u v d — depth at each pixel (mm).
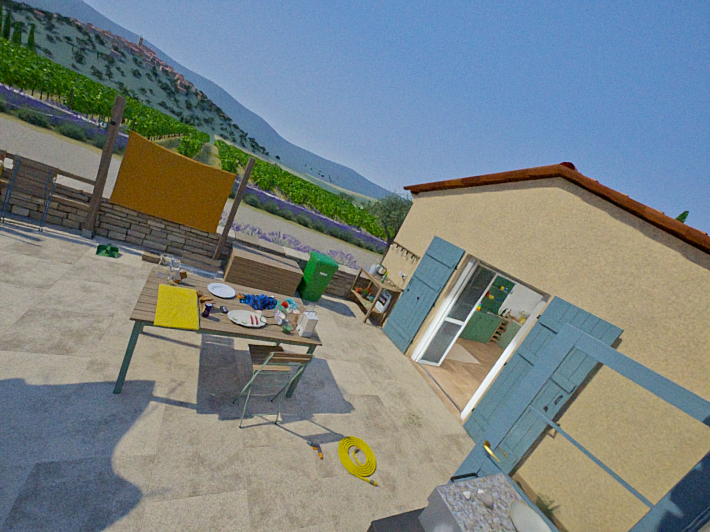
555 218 3689
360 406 3370
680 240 2717
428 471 2931
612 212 3211
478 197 4772
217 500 1891
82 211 3981
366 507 2298
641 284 2857
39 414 1882
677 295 2638
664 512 1396
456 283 4801
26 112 7806
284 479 2209
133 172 3941
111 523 1574
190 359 2868
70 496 1598
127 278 3594
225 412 2505
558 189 3755
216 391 2661
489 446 2016
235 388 2791
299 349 3865
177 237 4592
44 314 2585
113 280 3439
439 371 5202
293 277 4996
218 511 1839
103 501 1640
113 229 4210
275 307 3068
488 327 7939
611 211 3221
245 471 2135
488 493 1611
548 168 3767
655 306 2735
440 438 3494
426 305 4999
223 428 2363
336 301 6053
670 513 1382
